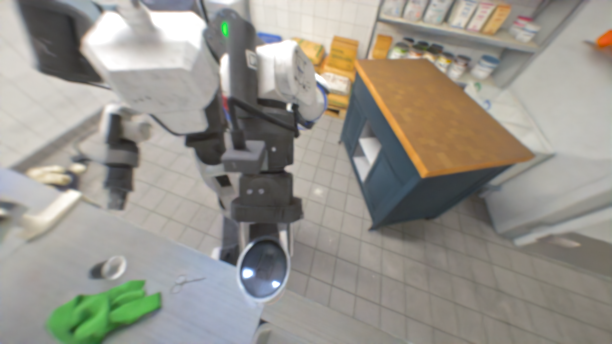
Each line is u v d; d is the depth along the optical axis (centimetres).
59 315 46.1
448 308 134.3
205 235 152.1
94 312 47.5
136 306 51.1
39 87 170.1
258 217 26.0
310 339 51.6
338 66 245.7
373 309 131.0
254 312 54.2
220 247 133.6
